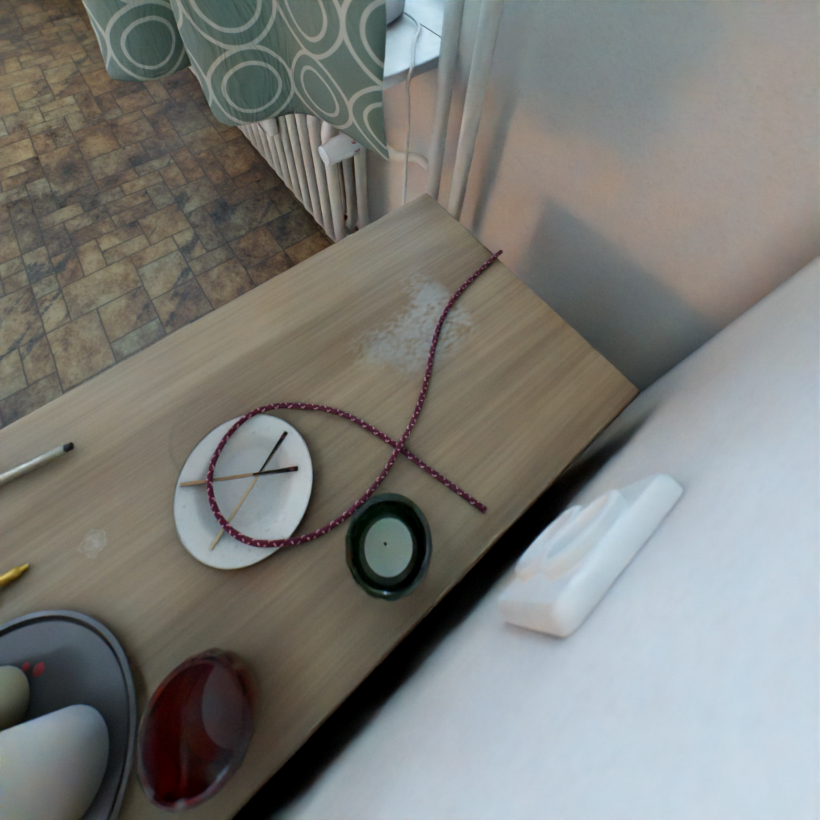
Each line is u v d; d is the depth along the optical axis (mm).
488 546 376
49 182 1704
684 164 509
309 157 1154
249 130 1515
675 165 518
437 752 177
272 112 467
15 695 299
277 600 351
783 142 422
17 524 377
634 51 495
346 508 390
